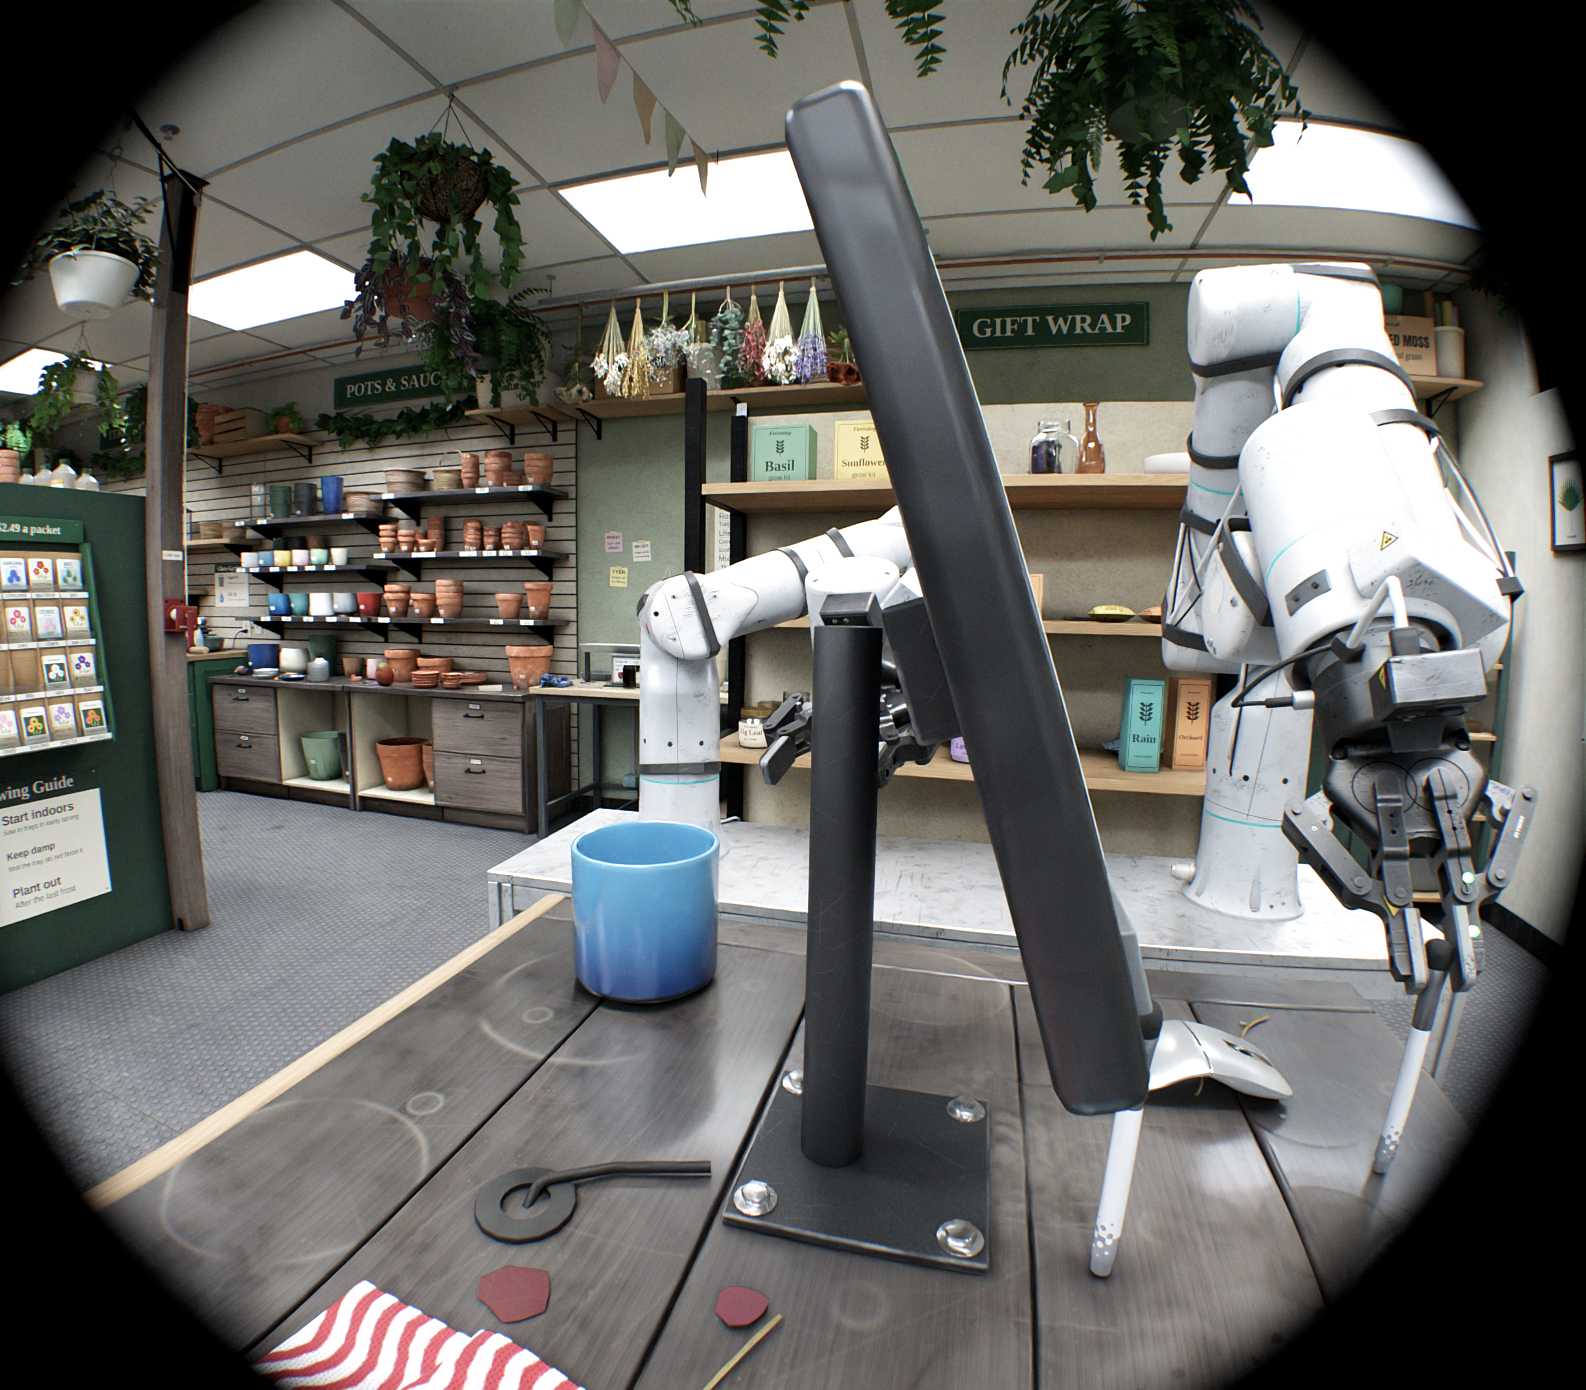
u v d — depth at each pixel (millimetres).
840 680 325
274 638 4832
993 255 3083
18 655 1901
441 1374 220
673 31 1792
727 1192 339
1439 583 347
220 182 2343
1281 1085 382
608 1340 254
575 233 2955
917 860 1118
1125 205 2578
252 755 4356
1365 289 633
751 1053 456
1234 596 513
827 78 1988
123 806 2331
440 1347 241
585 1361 244
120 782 2321
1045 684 177
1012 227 2827
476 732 3861
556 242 3030
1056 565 1834
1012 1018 498
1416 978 297
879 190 176
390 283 2592
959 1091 417
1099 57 1401
